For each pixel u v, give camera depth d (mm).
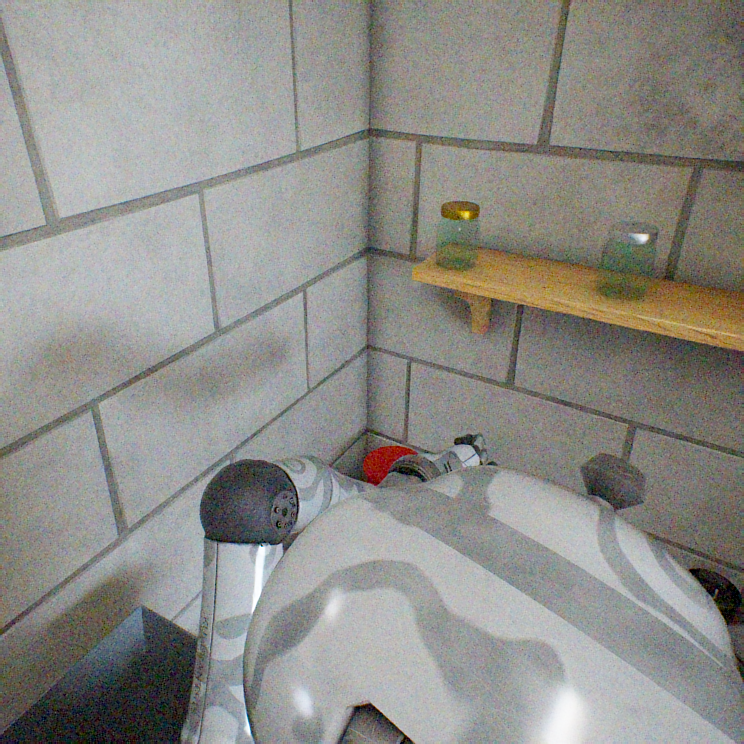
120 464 914
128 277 843
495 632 176
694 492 1194
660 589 191
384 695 177
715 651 188
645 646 175
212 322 997
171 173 860
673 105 975
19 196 702
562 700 164
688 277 1054
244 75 931
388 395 1485
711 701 170
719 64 932
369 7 1146
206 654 477
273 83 984
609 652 172
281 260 1105
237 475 489
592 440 1256
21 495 796
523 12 1029
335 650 190
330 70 1094
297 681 193
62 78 712
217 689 468
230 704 466
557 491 213
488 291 1063
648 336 1122
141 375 908
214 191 934
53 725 798
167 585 1070
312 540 226
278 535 488
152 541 1011
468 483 225
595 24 987
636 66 980
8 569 810
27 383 763
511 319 1242
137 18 771
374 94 1210
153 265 872
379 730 179
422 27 1118
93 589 935
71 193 749
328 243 1215
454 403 1394
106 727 851
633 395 1177
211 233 949
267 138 1001
